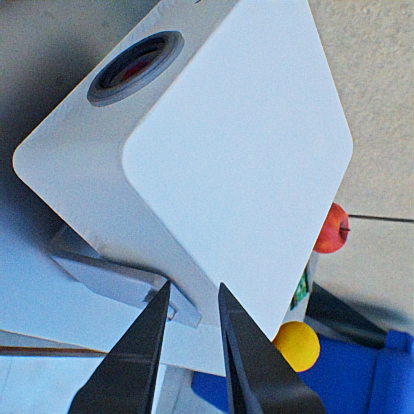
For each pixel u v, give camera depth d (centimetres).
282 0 22.4
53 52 29.0
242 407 15.4
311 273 62.5
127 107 17.2
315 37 25.5
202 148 18.1
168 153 16.6
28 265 28.6
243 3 19.7
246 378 13.5
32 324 29.1
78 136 17.7
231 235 20.2
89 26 31.1
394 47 33.8
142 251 20.9
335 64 37.9
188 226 17.7
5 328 27.6
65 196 20.0
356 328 236.3
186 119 17.2
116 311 34.7
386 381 126.8
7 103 26.8
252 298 21.9
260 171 21.8
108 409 11.3
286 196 24.0
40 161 19.0
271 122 22.3
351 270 110.0
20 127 27.6
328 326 279.2
